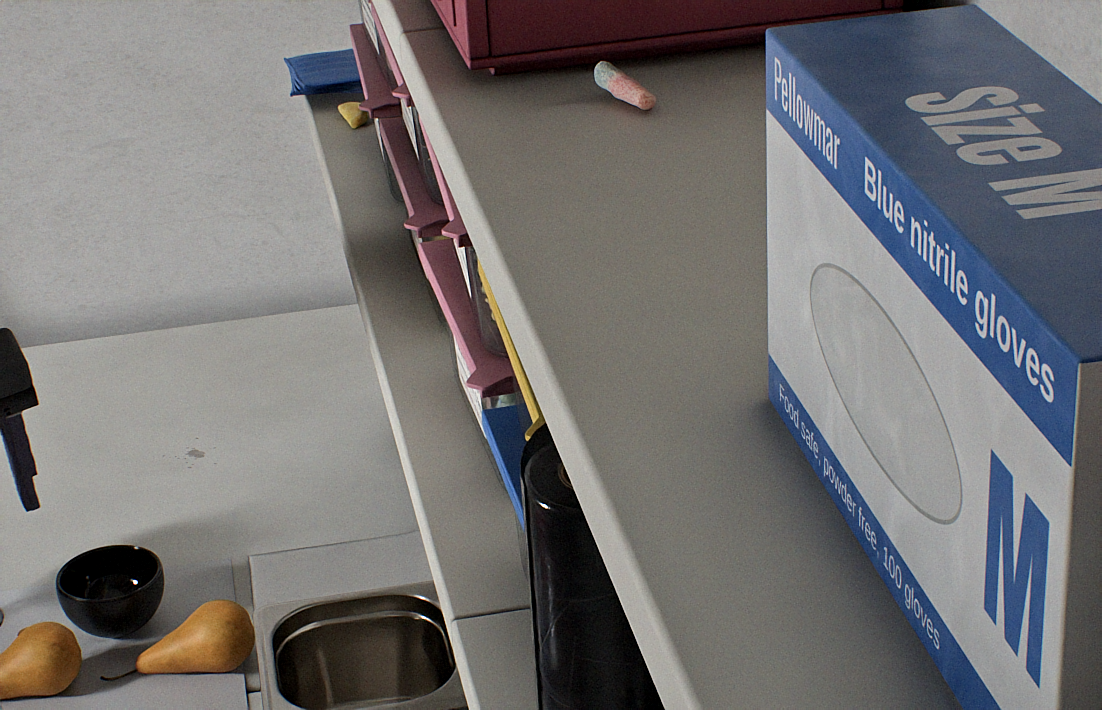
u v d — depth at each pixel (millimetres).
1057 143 521
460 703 1586
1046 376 437
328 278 2577
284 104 2472
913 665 537
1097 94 807
